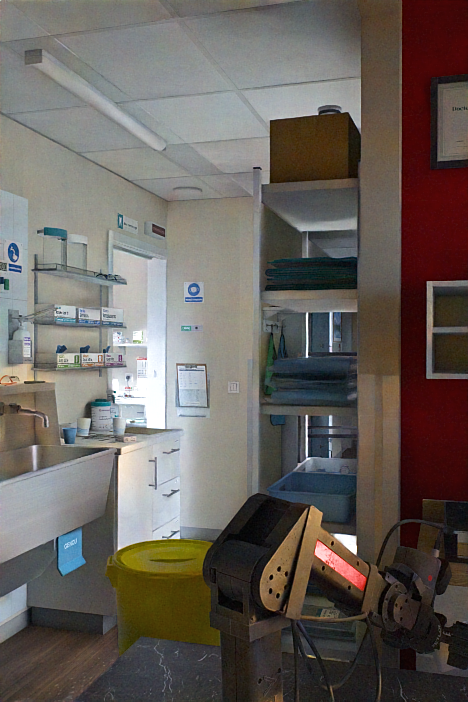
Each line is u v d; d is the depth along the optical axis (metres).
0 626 3.326
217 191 4.925
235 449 5.108
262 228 5.321
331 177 2.111
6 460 3.238
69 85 2.827
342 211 2.422
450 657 1.016
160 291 5.261
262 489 5.344
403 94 1.981
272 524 0.797
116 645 3.308
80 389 4.045
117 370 7.331
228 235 5.131
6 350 3.356
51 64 2.662
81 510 3.079
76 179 3.994
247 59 2.693
